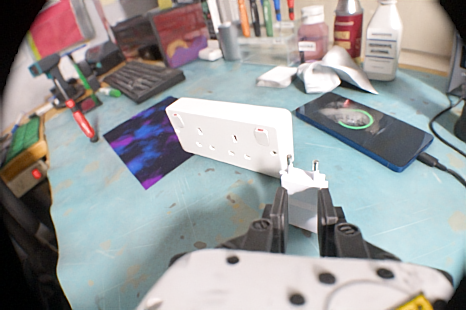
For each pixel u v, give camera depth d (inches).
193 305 2.23
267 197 8.58
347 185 8.20
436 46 18.16
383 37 11.93
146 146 13.43
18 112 34.86
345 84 14.19
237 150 9.41
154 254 7.68
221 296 2.31
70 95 26.25
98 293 6.81
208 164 10.89
